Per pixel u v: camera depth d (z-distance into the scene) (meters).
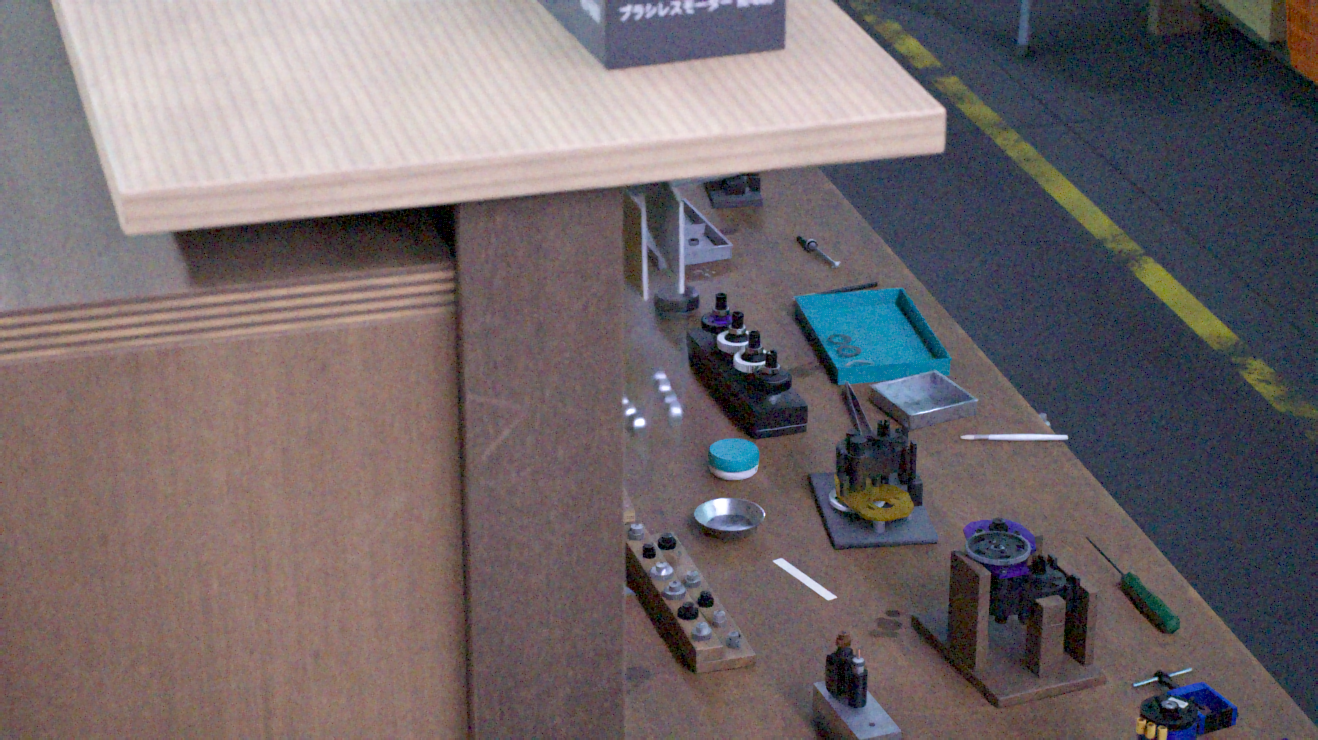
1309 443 4.151
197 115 1.175
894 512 2.313
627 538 2.280
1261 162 5.089
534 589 1.225
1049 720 2.081
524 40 1.250
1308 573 3.826
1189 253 4.746
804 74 1.209
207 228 1.204
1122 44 5.629
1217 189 4.983
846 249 2.822
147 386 1.161
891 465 2.342
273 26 1.269
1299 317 4.524
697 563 2.285
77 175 1.257
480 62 1.226
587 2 1.226
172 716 1.222
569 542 1.220
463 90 1.197
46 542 1.178
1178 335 4.472
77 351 1.149
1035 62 5.546
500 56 1.233
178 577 1.198
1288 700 2.101
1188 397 4.284
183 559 1.195
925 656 2.159
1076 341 4.457
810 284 2.751
